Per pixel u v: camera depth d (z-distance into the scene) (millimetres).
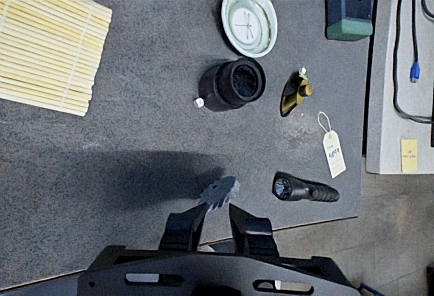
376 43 522
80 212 231
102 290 125
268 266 122
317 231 1684
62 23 215
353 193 481
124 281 125
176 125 281
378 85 511
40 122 215
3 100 203
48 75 210
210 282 124
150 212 266
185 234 159
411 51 554
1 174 203
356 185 487
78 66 220
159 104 270
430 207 2641
